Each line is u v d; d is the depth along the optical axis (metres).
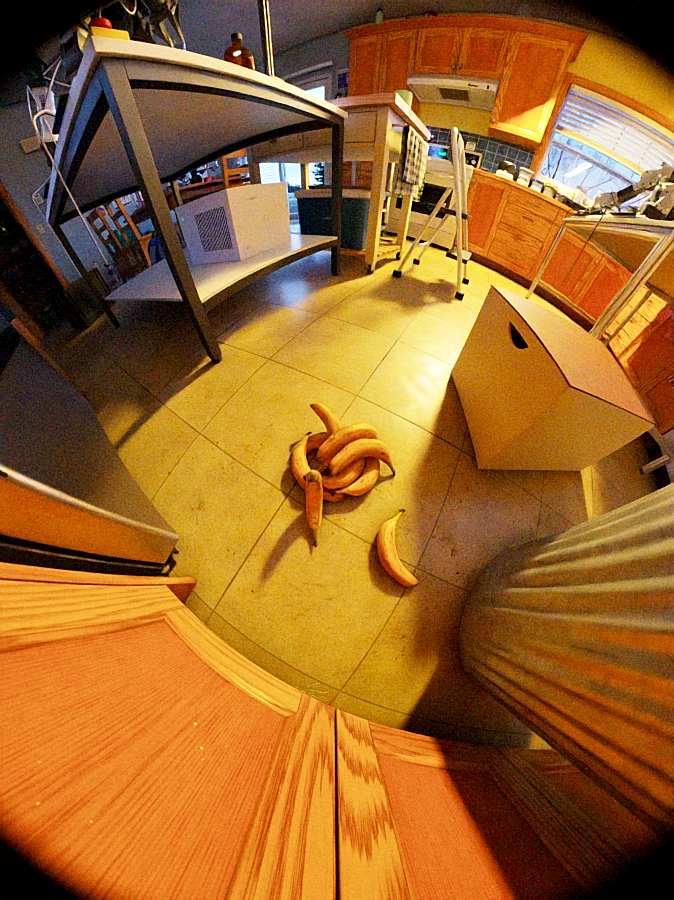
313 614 0.368
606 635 0.074
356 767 0.098
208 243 0.546
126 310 1.026
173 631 0.196
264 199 0.462
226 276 0.523
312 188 0.666
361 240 0.872
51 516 0.105
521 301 0.335
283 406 0.568
